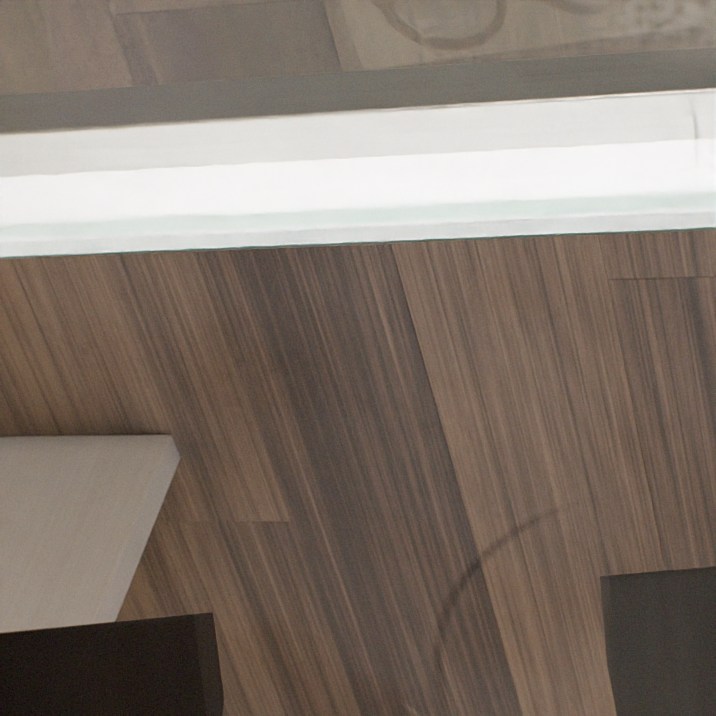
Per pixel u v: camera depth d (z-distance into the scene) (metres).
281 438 1.995
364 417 1.951
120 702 0.187
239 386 1.960
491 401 1.901
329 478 2.019
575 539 2.000
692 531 1.957
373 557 2.083
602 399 1.869
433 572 2.078
